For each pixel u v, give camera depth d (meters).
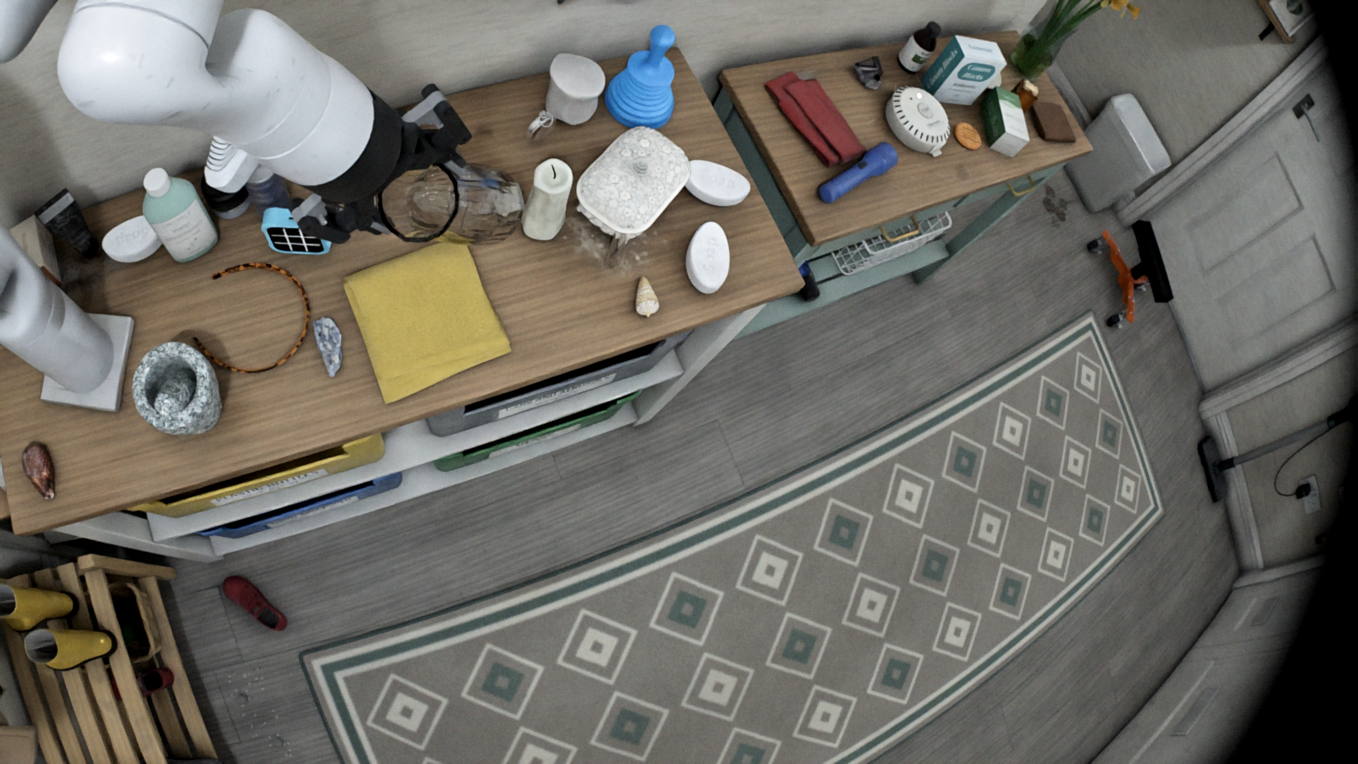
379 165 0.455
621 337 0.919
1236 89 1.521
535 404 1.222
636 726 1.462
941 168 1.173
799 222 1.107
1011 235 2.099
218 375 0.838
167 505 1.012
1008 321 1.975
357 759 1.361
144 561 1.457
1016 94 1.227
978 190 1.185
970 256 2.040
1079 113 2.279
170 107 0.276
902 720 1.506
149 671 1.202
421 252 0.898
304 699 1.402
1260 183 1.573
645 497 1.668
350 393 0.852
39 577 1.048
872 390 1.834
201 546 1.360
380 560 1.544
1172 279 2.094
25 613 0.863
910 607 1.622
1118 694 1.554
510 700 1.457
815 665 1.549
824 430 1.778
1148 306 2.103
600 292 0.937
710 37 1.118
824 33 1.211
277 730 1.363
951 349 1.911
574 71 0.969
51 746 0.927
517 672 1.483
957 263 2.023
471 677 1.467
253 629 1.444
